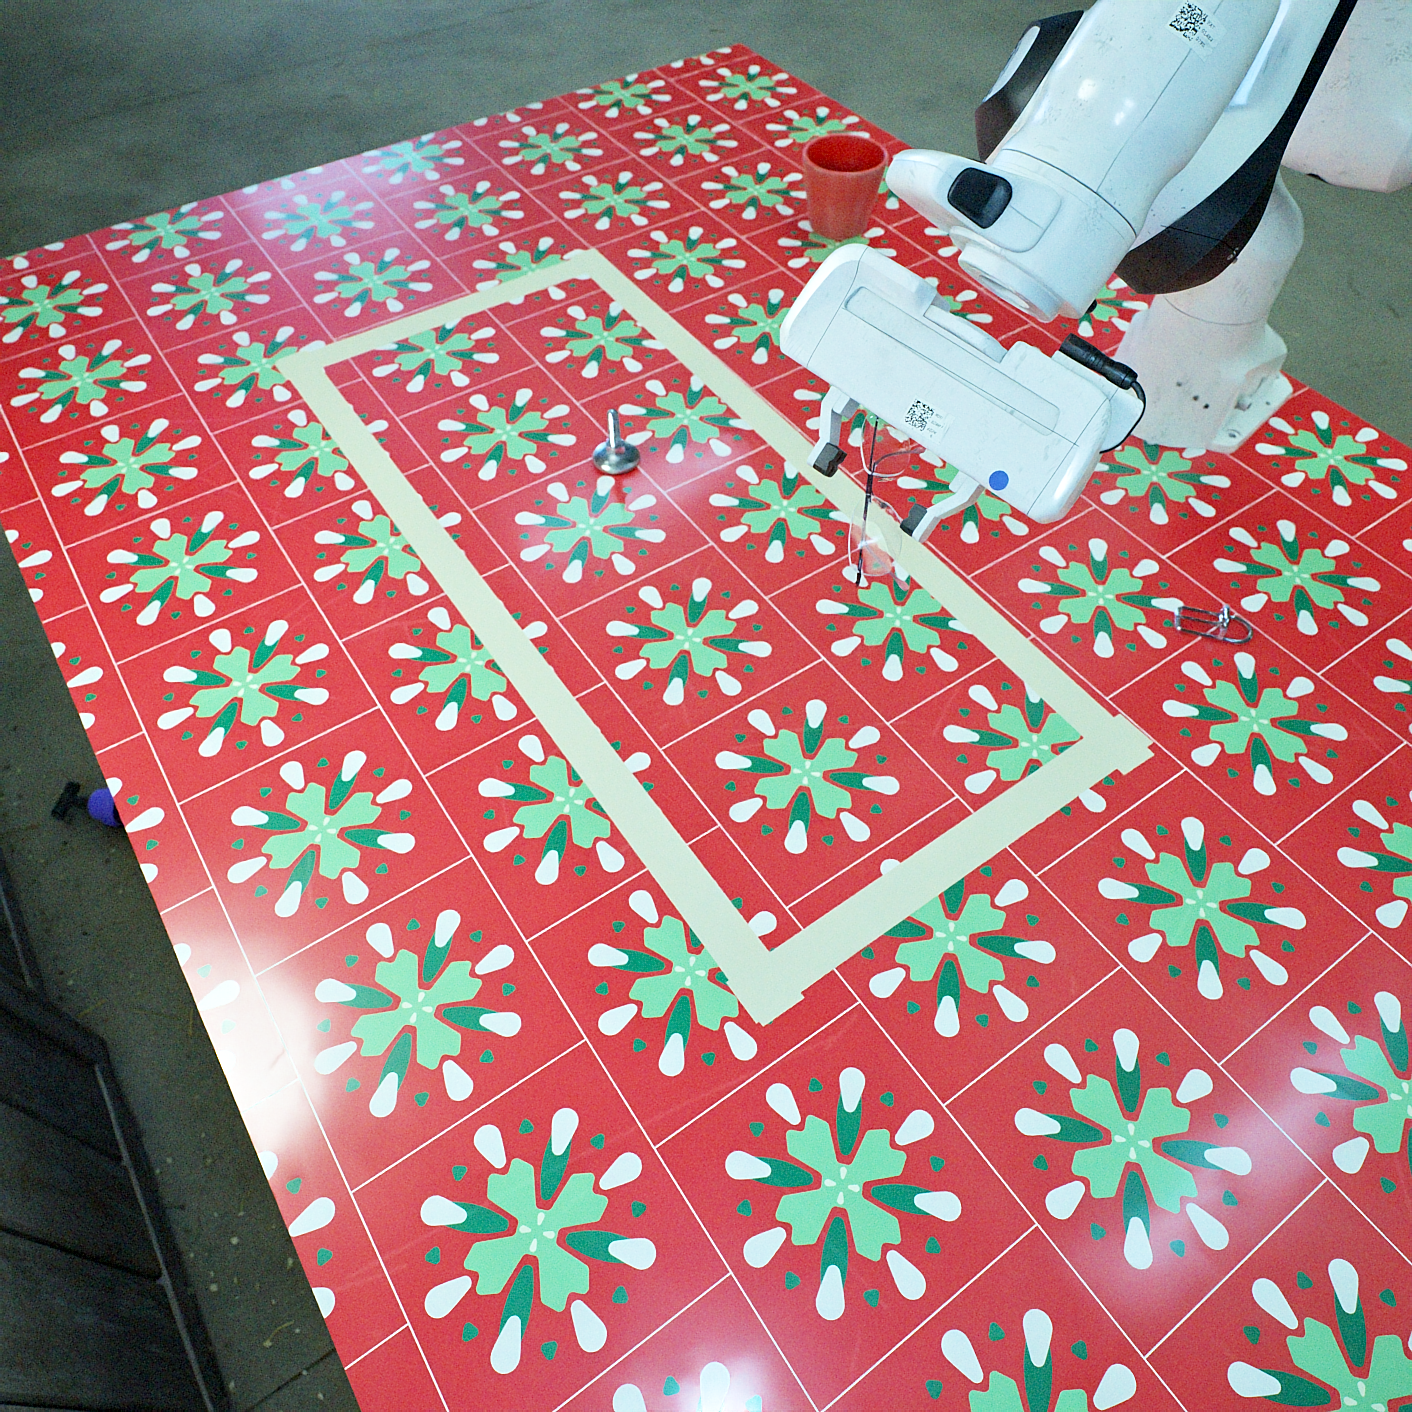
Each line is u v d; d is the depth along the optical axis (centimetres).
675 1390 61.5
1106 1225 66.9
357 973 76.8
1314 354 259.6
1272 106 59.6
